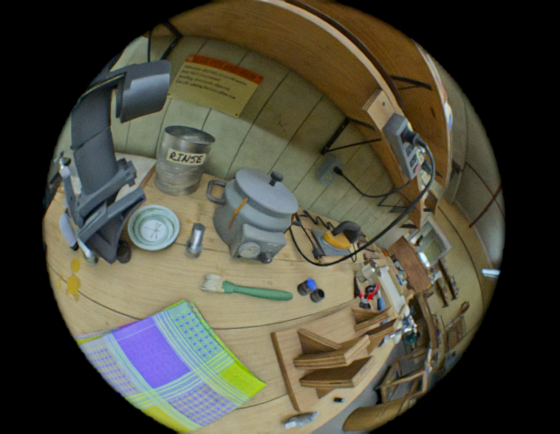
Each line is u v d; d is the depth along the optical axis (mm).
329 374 111
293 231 448
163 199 255
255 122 363
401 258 1266
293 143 439
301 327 206
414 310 1932
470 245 939
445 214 1831
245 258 262
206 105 281
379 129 179
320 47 96
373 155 523
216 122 332
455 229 1471
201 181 373
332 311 289
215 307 181
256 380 105
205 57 162
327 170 491
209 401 57
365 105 154
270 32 85
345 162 532
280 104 333
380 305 362
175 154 217
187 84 212
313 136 430
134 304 107
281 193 273
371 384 653
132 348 58
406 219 1175
